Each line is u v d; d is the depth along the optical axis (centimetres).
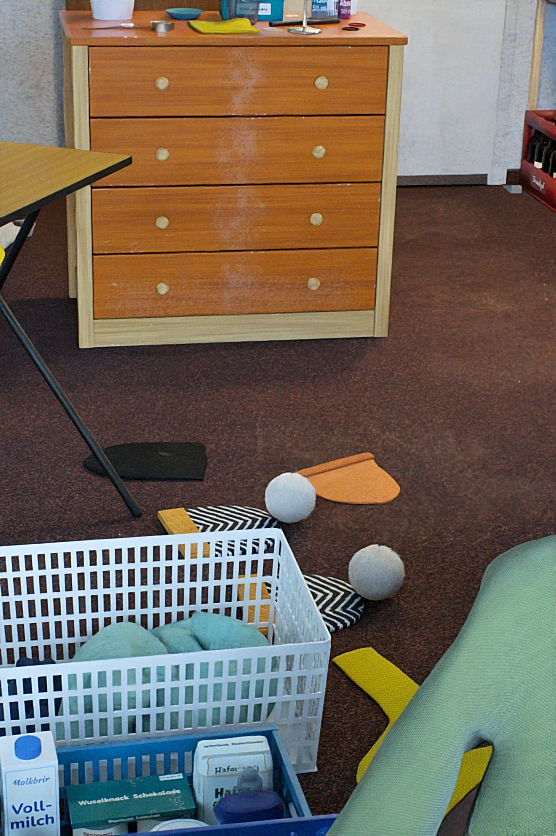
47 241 488.1
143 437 342.2
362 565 269.5
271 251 395.6
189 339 400.9
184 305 396.7
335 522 304.7
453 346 404.7
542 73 564.0
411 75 552.3
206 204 387.5
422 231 511.5
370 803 113.0
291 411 359.0
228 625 232.7
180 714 217.3
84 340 395.0
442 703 113.2
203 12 398.0
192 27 382.9
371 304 406.4
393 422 354.3
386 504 313.1
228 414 356.2
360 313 407.1
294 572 240.9
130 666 212.1
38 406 357.7
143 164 380.6
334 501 313.8
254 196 389.1
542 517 309.4
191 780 205.9
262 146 384.5
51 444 337.2
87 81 370.1
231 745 198.6
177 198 385.5
